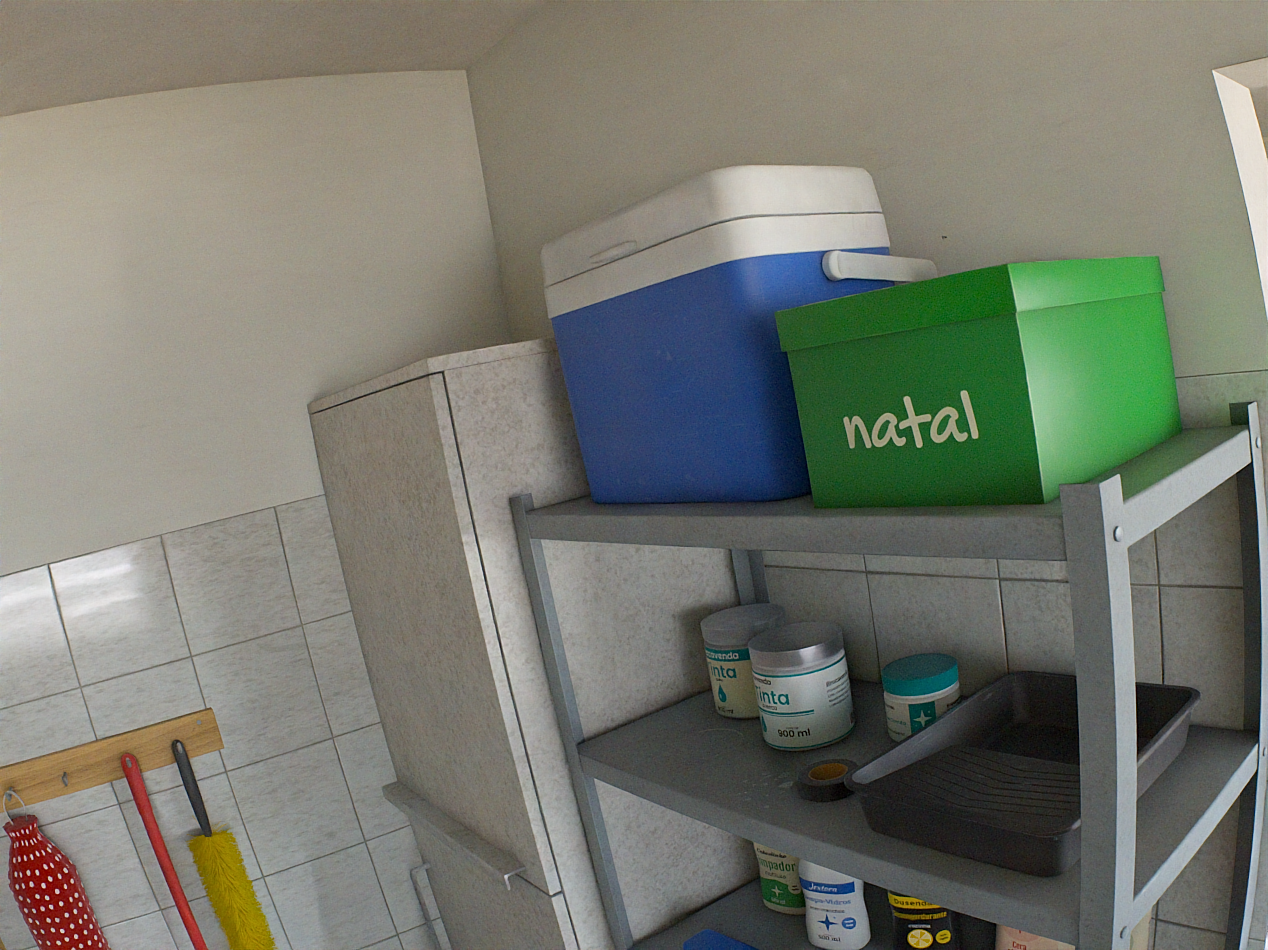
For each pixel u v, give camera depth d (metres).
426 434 1.138
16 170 1.228
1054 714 0.925
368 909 1.562
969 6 0.865
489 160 1.706
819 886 1.106
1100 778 0.560
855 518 0.704
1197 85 0.694
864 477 0.722
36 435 1.268
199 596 1.423
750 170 0.818
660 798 1.019
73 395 1.305
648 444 0.976
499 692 1.141
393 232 1.633
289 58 1.420
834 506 0.753
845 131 1.047
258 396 1.492
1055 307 0.622
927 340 0.649
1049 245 0.874
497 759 1.192
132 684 1.348
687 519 0.871
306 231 1.539
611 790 1.226
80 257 1.306
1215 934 0.825
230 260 1.460
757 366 0.832
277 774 1.484
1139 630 0.876
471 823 1.342
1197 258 0.746
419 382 1.124
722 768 1.025
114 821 1.309
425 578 1.245
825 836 0.820
